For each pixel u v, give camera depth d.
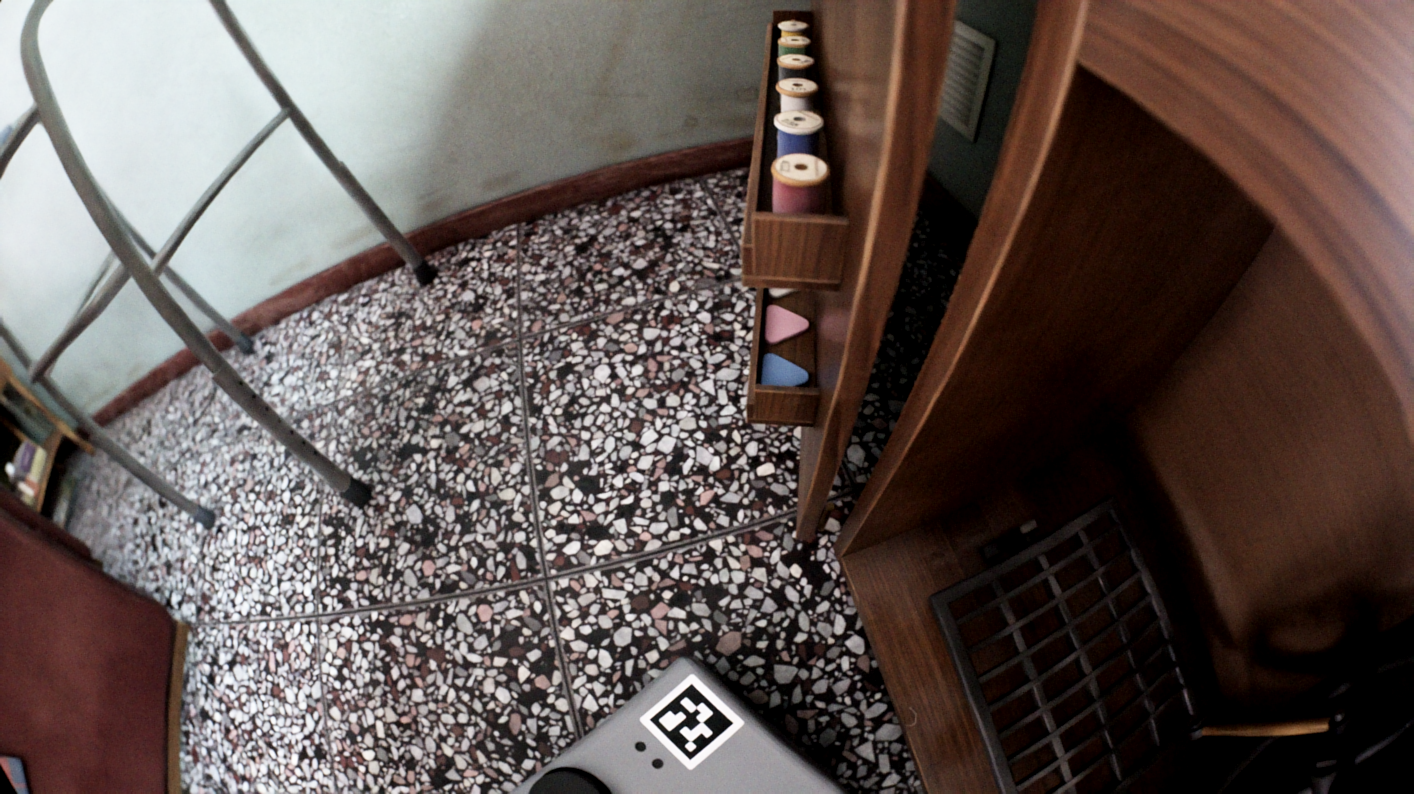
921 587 0.457
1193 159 0.131
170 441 0.732
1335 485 0.177
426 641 0.518
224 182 0.366
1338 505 0.171
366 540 0.599
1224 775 0.160
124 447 0.736
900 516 0.420
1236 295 0.287
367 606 0.541
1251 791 0.148
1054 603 0.362
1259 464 0.281
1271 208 0.050
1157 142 0.120
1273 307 0.243
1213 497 0.349
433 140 0.770
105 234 0.196
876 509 0.369
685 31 0.752
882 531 0.447
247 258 0.760
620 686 0.489
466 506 0.626
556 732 0.457
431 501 0.632
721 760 0.316
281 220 0.742
